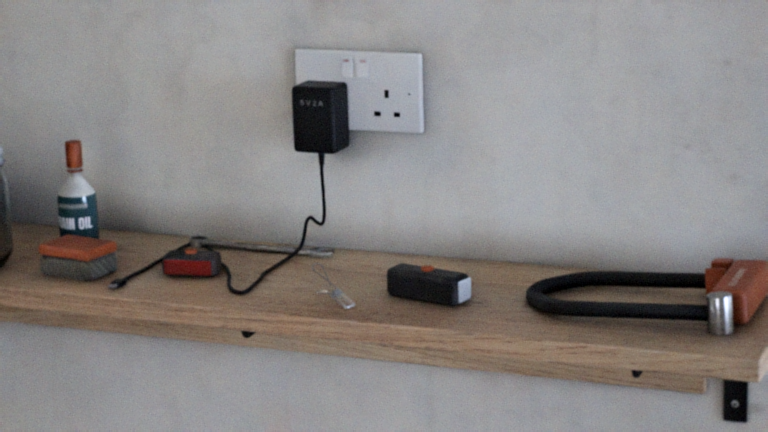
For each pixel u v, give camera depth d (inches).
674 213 76.20
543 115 77.28
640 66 75.23
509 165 78.38
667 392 78.21
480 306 73.49
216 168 83.66
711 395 77.52
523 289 75.50
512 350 69.93
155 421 88.21
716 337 69.01
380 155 80.49
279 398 85.36
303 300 74.95
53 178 87.03
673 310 69.75
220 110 82.87
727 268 73.51
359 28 79.41
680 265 76.65
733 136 74.51
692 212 75.91
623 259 77.51
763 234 75.02
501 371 80.23
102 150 85.67
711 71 74.20
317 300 74.89
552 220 78.26
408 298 74.79
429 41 78.37
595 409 79.62
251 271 79.15
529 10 76.40
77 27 84.57
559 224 78.19
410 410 82.97
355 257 80.74
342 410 84.27
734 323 69.98
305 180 82.14
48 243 79.31
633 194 76.66
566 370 79.08
